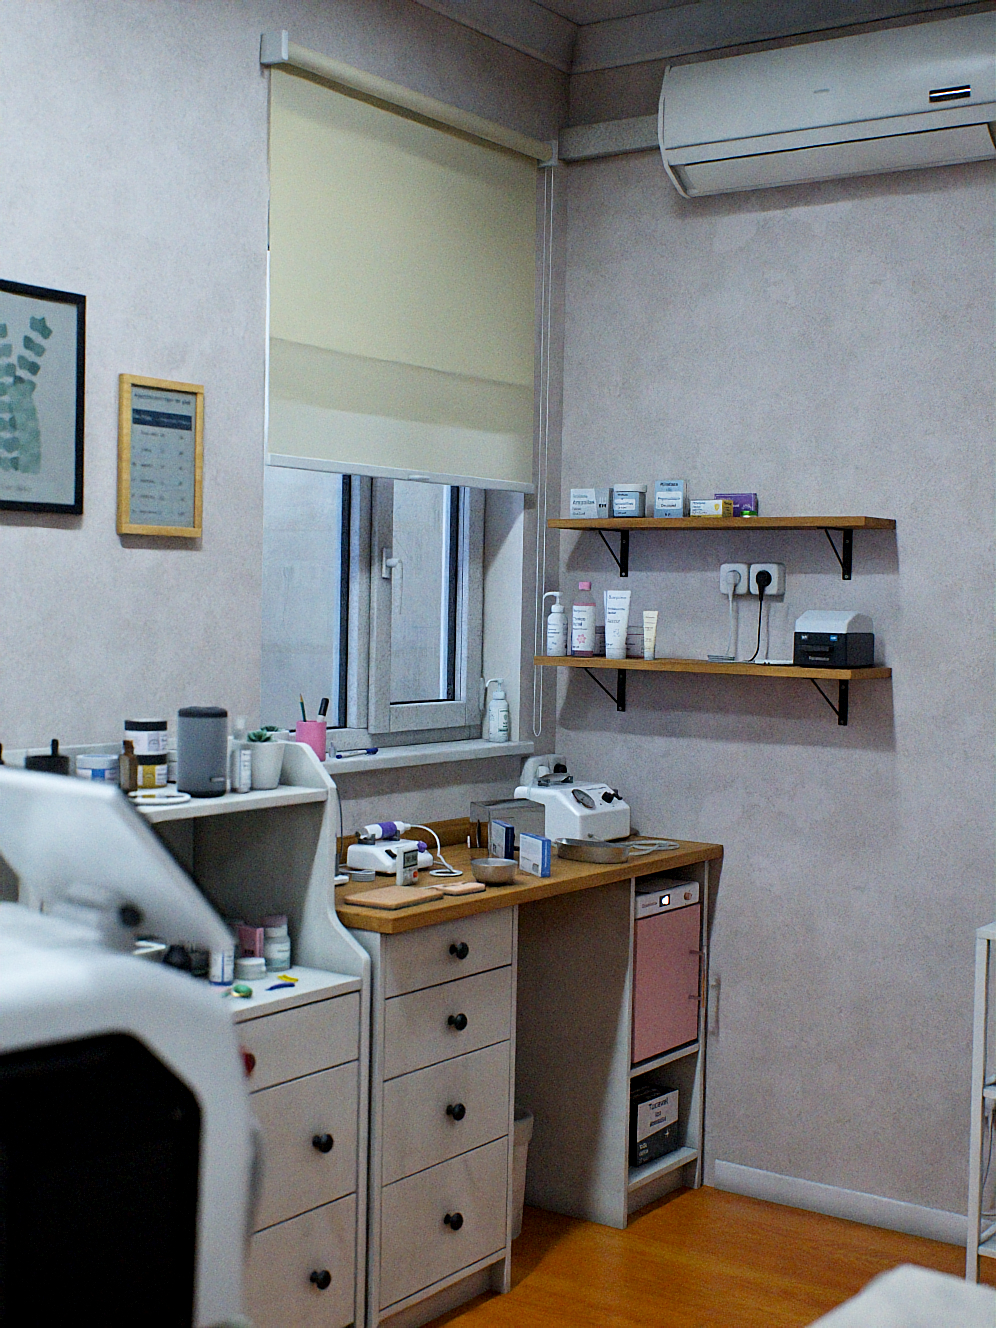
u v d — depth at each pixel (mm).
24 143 3124
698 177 4184
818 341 4167
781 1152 4261
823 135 3950
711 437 4333
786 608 4227
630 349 4459
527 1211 4169
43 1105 1499
